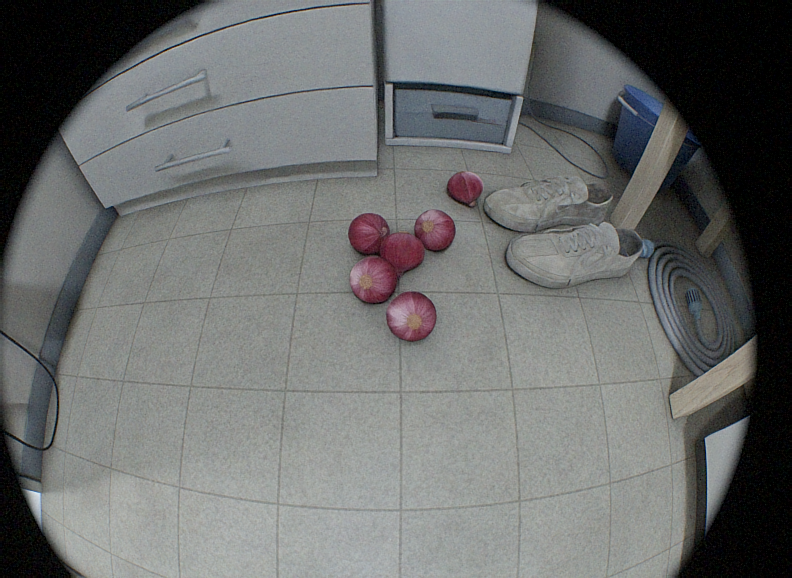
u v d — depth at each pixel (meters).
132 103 0.346
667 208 0.634
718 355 0.431
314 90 0.437
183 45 0.302
